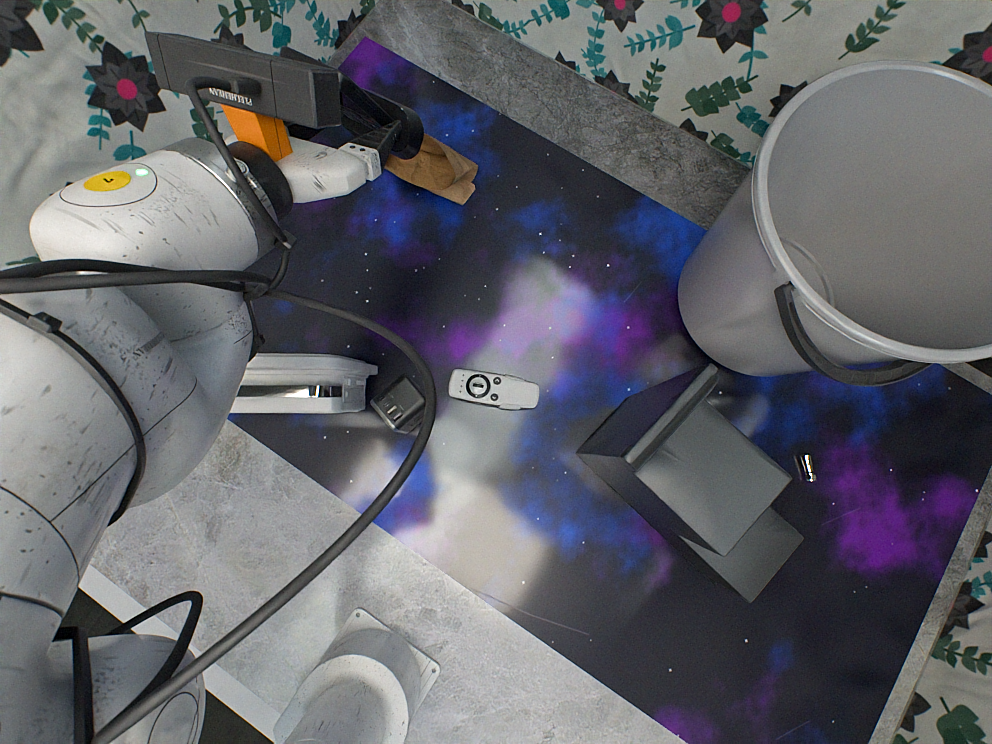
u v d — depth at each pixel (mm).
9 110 391
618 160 632
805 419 564
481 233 611
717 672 511
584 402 568
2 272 152
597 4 551
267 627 521
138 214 211
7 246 446
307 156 304
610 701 506
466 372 558
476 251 606
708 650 515
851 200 509
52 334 152
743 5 464
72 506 146
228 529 542
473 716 504
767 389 571
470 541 538
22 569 128
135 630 524
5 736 121
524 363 578
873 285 526
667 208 618
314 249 608
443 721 503
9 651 122
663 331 585
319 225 614
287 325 588
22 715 127
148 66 465
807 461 544
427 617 523
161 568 534
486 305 592
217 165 248
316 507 546
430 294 595
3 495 129
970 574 523
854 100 405
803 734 499
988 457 555
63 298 164
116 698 159
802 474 551
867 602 524
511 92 653
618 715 504
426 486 550
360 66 661
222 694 511
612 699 507
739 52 505
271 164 282
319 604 526
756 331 441
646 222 614
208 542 539
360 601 527
